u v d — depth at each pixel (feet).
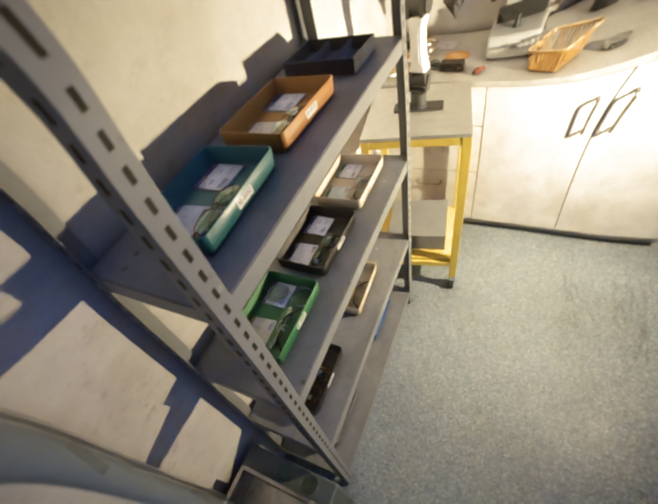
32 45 0.809
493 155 5.726
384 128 4.614
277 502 3.718
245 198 1.994
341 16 4.236
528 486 4.284
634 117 4.613
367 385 5.300
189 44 2.400
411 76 4.428
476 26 6.028
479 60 5.322
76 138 0.924
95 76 1.895
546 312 5.641
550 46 4.823
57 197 1.855
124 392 2.508
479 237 6.937
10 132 1.626
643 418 4.497
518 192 6.031
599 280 5.737
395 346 5.934
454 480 4.538
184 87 2.451
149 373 2.686
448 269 6.646
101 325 2.251
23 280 1.781
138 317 2.317
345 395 3.933
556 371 5.041
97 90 1.920
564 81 4.496
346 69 2.845
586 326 5.325
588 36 4.501
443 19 6.146
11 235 1.696
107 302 2.260
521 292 5.980
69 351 2.082
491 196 6.332
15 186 1.643
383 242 5.233
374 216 3.694
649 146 4.794
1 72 0.841
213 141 2.721
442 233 5.852
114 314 2.323
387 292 4.662
